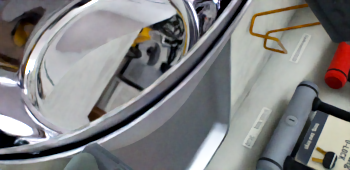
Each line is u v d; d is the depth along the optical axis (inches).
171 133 14.32
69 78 6.68
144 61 6.72
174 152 15.34
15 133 5.43
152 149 13.35
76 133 3.77
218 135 18.40
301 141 20.47
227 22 4.57
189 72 4.83
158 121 5.77
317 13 3.02
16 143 4.89
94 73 6.68
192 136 16.52
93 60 6.79
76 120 6.36
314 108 20.01
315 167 17.94
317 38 25.18
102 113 6.38
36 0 6.53
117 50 6.84
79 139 4.26
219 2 6.23
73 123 6.34
